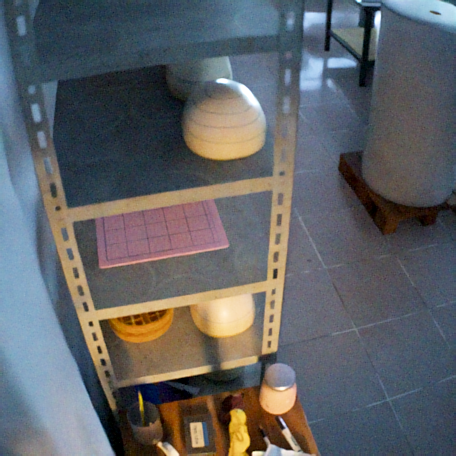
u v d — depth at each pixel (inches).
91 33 32.30
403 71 99.20
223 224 50.83
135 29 32.36
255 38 30.98
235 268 46.52
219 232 49.83
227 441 49.40
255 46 31.34
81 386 33.12
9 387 17.79
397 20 94.23
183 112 41.22
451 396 85.63
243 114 38.58
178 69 45.33
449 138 105.19
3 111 42.42
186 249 48.18
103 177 38.46
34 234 50.79
